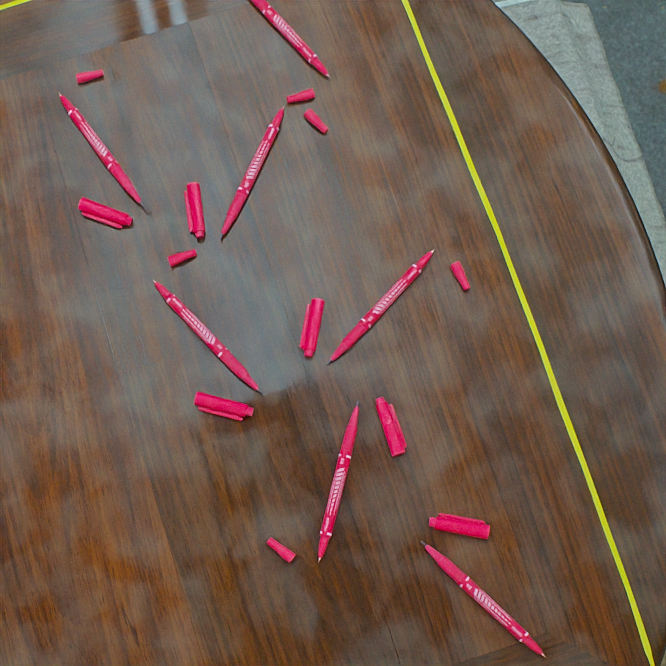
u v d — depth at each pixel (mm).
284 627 960
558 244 1023
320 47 1088
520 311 1011
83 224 1062
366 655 949
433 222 1037
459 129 1057
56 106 1094
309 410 1004
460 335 1010
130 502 996
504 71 1068
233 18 1102
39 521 998
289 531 980
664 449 971
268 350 1020
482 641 944
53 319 1042
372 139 1061
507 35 1077
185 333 1029
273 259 1040
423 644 948
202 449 1003
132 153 1076
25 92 1100
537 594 950
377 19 1091
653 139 1879
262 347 1021
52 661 968
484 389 996
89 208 1055
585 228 1024
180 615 969
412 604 956
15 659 971
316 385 1009
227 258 1043
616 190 1031
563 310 1008
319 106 1073
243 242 1046
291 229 1046
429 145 1055
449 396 997
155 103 1086
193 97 1085
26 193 1074
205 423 1008
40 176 1077
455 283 1021
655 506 959
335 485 978
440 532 969
